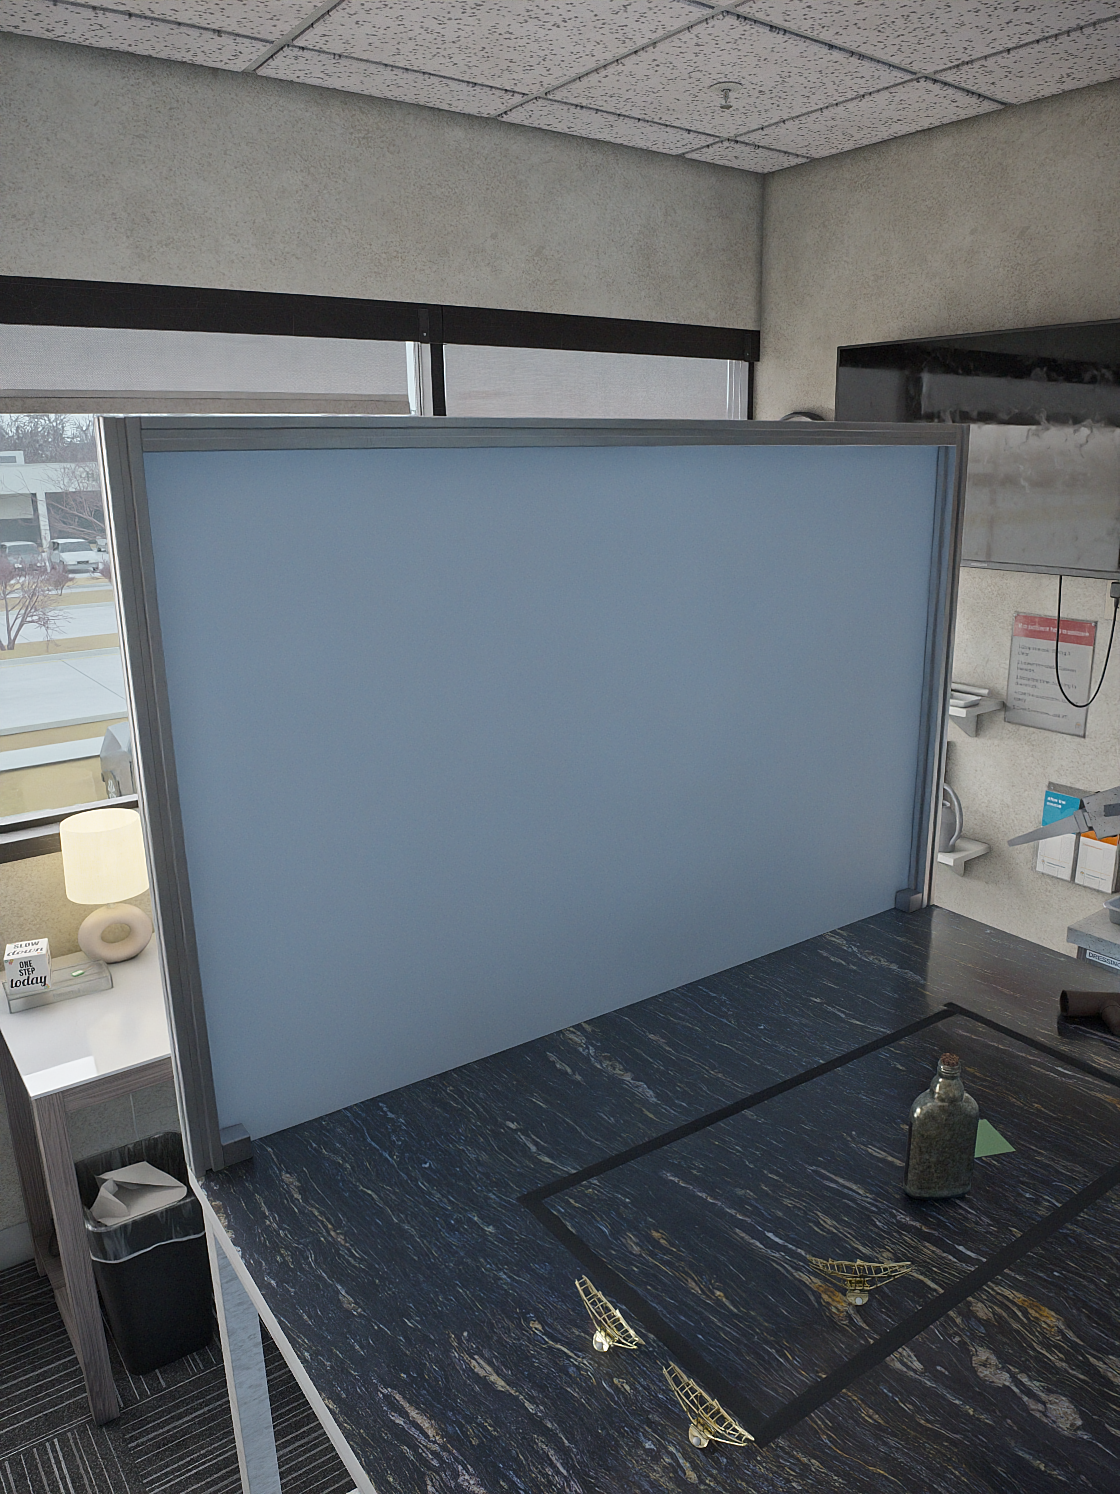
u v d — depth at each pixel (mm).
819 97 2443
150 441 1201
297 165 2346
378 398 2637
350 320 2491
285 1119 1526
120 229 2163
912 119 2605
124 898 2252
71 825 2301
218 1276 1457
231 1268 1461
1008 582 2739
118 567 1212
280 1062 1503
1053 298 2516
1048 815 2724
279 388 2488
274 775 1411
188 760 1342
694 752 1832
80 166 2096
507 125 2624
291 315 2407
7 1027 2066
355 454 1383
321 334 2457
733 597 1810
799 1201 1363
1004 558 2596
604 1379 1099
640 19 1990
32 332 2162
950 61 2209
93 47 2064
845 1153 1457
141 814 1318
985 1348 1125
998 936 2106
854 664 2020
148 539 1222
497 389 2830
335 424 1319
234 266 2312
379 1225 1331
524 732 1624
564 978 1770
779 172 3093
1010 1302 1187
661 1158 1454
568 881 1733
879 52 2161
